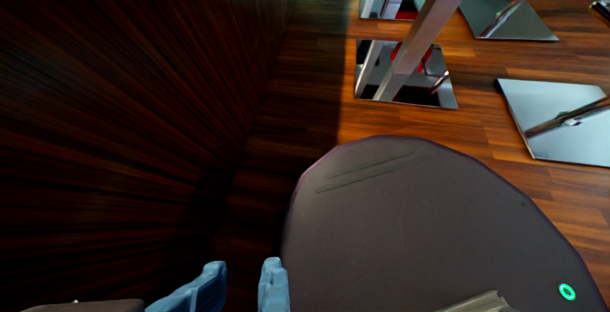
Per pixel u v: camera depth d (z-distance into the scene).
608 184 0.543
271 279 0.124
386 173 0.335
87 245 0.226
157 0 0.269
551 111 0.655
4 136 0.155
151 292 0.336
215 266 0.143
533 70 0.767
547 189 0.546
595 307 0.238
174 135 0.337
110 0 0.214
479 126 0.657
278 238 0.295
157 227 0.329
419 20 0.604
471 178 0.323
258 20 0.629
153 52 0.275
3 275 0.165
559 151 0.585
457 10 0.997
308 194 0.325
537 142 0.603
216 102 0.453
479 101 0.708
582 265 0.259
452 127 0.660
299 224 0.302
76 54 0.192
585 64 0.768
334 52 0.887
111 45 0.221
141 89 0.265
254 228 0.537
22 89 0.161
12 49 0.153
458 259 0.269
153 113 0.289
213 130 0.458
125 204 0.266
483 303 0.240
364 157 0.352
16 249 0.171
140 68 0.259
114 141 0.239
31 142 0.170
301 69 0.843
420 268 0.266
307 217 0.307
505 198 0.305
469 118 0.674
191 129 0.379
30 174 0.173
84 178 0.214
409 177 0.329
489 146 0.619
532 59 0.797
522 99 0.686
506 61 0.799
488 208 0.299
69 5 0.182
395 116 0.695
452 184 0.320
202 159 0.430
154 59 0.278
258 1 0.608
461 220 0.293
